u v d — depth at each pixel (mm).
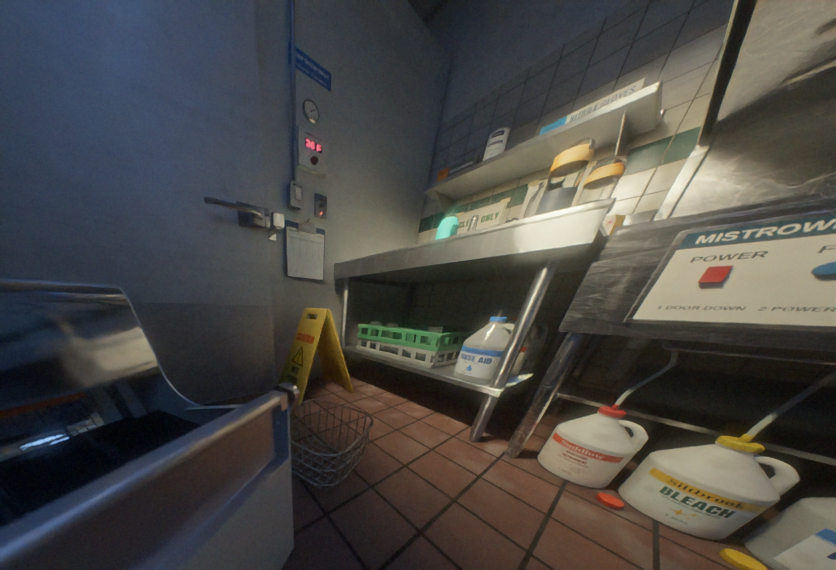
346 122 1002
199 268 822
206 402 1030
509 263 811
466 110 1165
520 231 554
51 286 291
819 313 324
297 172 968
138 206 677
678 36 696
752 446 433
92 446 342
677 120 724
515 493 587
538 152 881
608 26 789
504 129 957
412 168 1291
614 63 794
